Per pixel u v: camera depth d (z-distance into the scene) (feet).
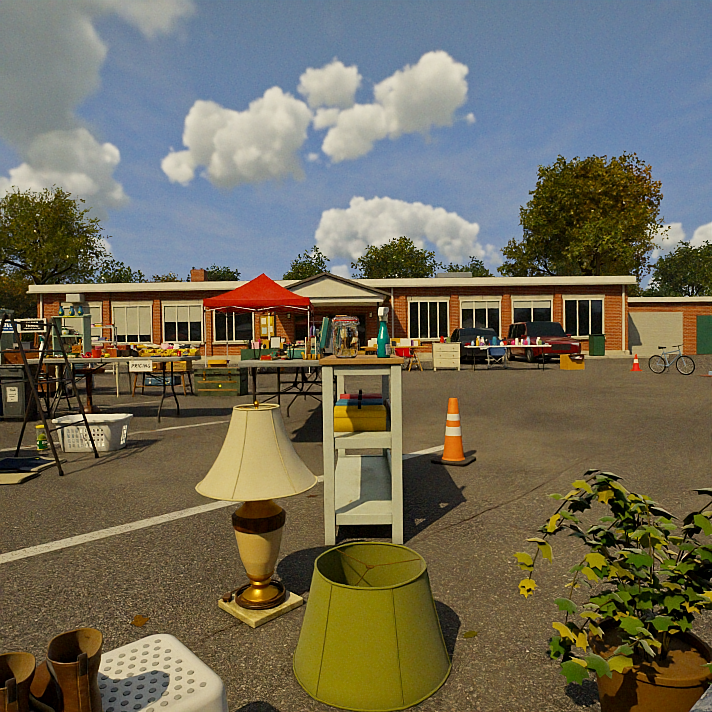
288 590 5.974
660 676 3.274
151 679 2.859
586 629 5.044
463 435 15.814
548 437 15.256
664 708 3.296
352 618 4.122
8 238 119.445
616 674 3.456
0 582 6.191
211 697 2.728
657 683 3.269
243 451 5.229
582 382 35.057
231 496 5.002
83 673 2.357
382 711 3.943
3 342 29.951
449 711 3.945
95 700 2.398
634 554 2.955
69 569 6.566
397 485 7.289
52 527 8.116
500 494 9.636
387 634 4.083
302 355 14.397
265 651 4.771
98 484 10.668
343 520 7.341
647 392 27.746
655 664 3.503
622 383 33.753
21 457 12.823
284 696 4.145
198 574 6.414
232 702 4.076
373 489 8.701
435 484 10.394
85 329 21.071
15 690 2.174
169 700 2.685
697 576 3.374
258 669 4.501
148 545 7.365
